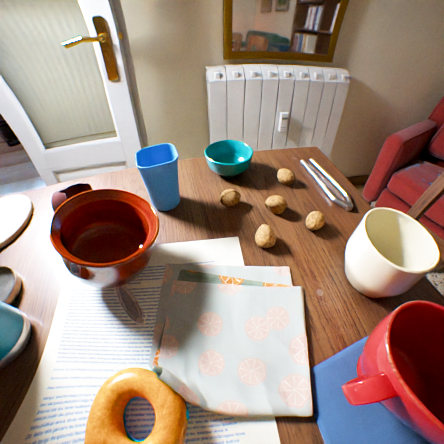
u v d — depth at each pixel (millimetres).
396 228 280
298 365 218
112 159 997
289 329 250
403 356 200
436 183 516
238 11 738
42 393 200
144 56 818
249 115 1020
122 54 685
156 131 1088
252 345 239
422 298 263
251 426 183
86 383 208
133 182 457
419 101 1189
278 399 194
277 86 933
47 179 1033
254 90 933
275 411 184
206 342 243
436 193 518
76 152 946
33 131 844
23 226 373
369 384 138
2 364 209
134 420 186
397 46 941
